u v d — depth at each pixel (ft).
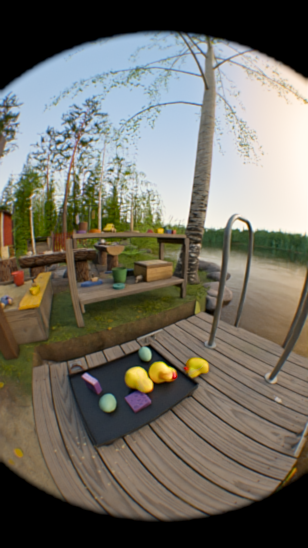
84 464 0.420
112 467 0.481
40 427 0.643
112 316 3.515
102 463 0.503
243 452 0.560
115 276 3.897
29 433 0.469
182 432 0.987
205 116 3.544
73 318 3.217
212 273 7.611
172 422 1.129
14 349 1.525
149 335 2.650
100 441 0.727
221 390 1.529
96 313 3.586
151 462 0.608
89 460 0.494
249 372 1.750
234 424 0.974
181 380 1.662
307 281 1.781
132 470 0.486
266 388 1.361
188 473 0.452
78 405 1.103
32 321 2.048
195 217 5.512
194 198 5.280
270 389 1.319
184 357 2.254
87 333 2.735
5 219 9.915
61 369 1.689
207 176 4.802
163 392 1.472
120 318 3.471
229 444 0.724
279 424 0.722
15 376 1.162
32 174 8.526
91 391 1.355
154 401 1.335
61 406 1.077
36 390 1.143
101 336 2.919
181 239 4.335
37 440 0.444
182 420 1.163
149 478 0.402
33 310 2.047
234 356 2.166
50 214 36.461
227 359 2.120
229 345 2.474
